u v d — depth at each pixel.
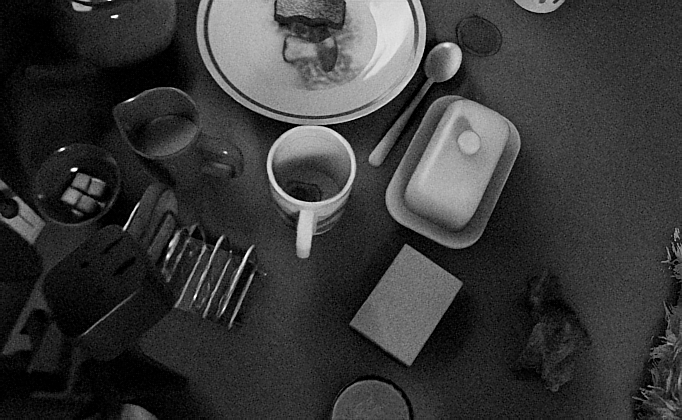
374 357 0.627
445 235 0.666
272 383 0.613
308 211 0.587
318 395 0.612
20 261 0.247
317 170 0.683
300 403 0.608
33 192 0.623
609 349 0.642
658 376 0.629
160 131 0.643
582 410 0.620
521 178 0.703
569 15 0.784
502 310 0.651
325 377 0.618
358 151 0.703
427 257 0.666
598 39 0.774
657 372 0.630
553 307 0.642
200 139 0.600
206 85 0.721
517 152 0.696
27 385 0.281
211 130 0.702
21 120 0.694
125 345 0.283
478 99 0.734
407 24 0.743
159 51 0.683
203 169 0.657
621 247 0.682
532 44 0.766
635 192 0.705
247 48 0.733
